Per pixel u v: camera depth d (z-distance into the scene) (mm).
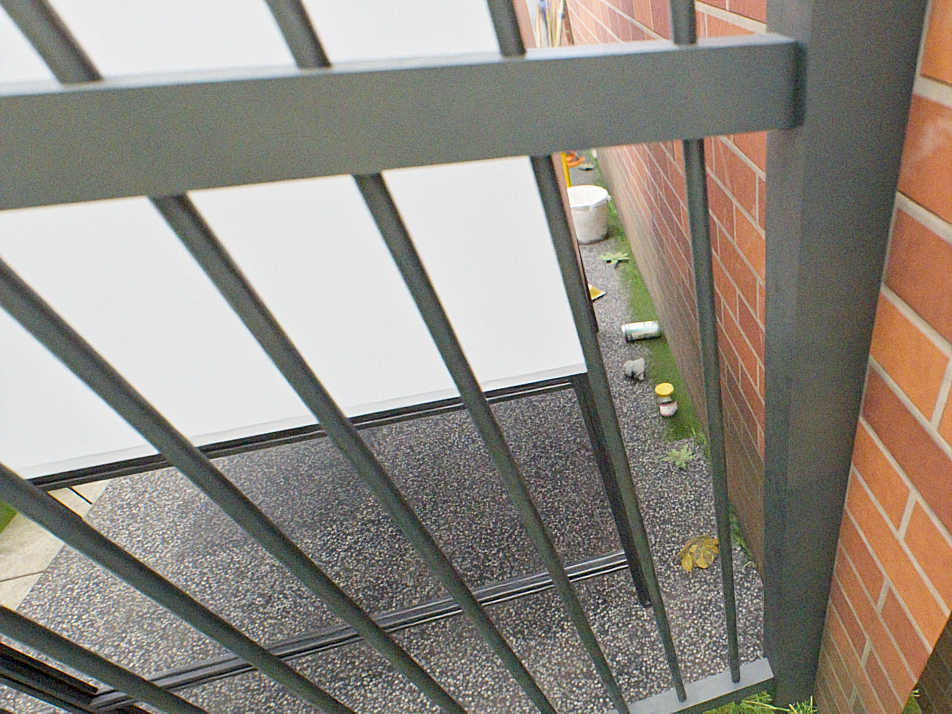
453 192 595
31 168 269
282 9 269
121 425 646
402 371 711
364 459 451
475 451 1713
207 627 512
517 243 651
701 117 352
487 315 697
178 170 287
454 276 653
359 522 1509
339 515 1528
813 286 443
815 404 536
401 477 1634
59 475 677
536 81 312
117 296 562
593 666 1203
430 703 1149
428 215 602
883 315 472
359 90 289
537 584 1114
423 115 305
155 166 283
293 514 1533
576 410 1855
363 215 583
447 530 1485
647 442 1734
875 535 599
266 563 1413
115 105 264
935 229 376
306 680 622
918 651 560
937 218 372
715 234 992
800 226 404
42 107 257
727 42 340
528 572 1384
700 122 354
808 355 491
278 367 381
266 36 474
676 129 352
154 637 1265
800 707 1105
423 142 313
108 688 966
